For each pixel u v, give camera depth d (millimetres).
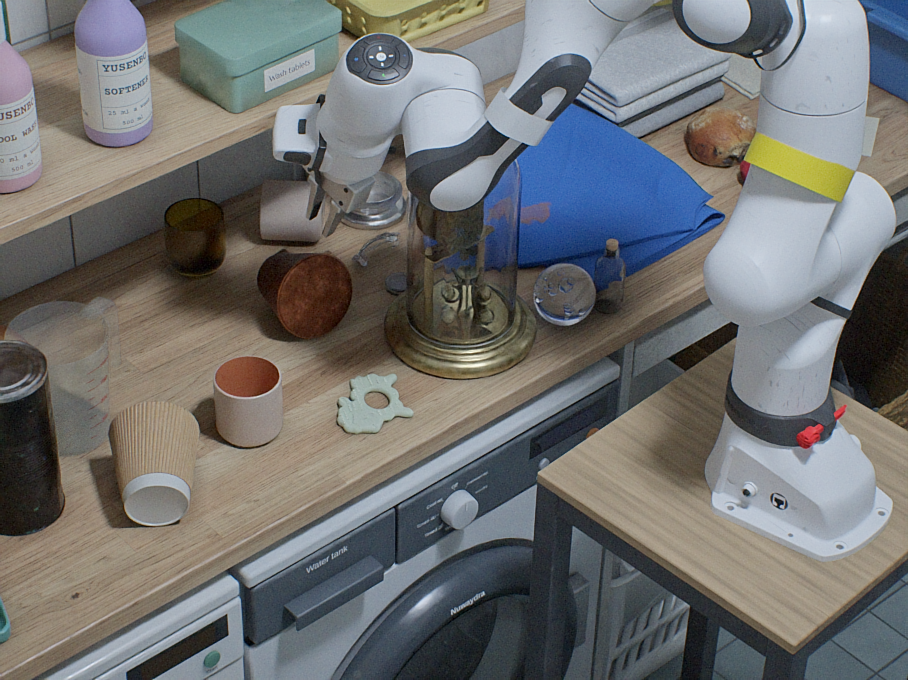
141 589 2270
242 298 2681
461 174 2241
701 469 2476
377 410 2500
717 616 2337
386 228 2810
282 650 2477
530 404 2607
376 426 2476
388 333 2603
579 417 2659
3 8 2338
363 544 2476
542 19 2155
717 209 2863
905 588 3564
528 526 2714
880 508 2419
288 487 2404
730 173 2933
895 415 3480
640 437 2518
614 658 3259
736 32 2029
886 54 3068
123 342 2605
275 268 2605
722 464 2399
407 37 2522
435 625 2588
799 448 2354
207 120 2383
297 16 2425
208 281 2708
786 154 2136
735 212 2210
